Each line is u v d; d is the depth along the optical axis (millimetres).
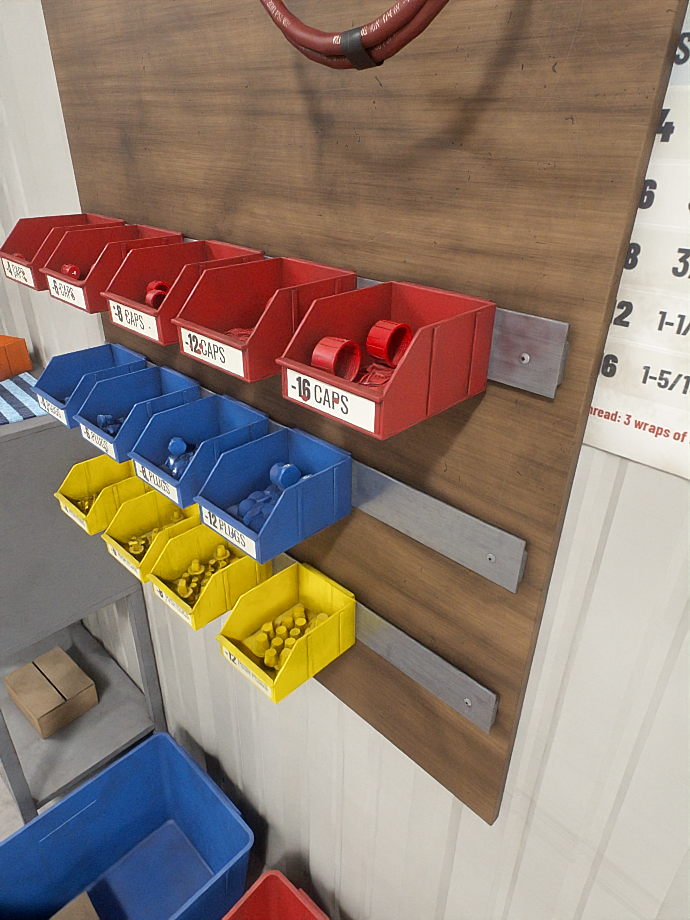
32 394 1215
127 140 795
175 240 753
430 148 492
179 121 706
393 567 705
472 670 668
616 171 403
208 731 1457
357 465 672
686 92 378
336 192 576
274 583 802
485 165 465
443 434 583
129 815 1436
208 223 733
